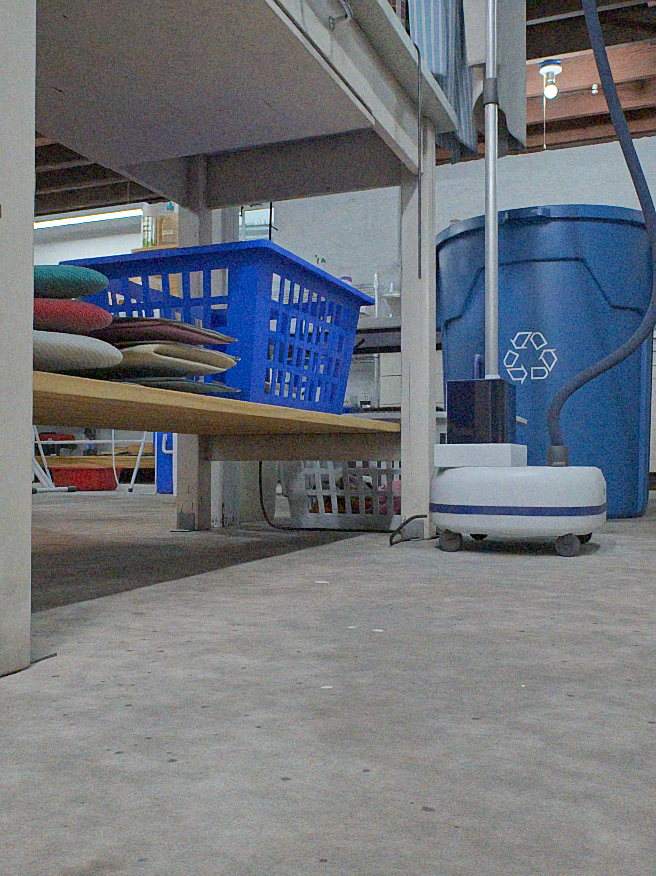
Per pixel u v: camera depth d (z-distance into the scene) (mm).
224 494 2036
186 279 1359
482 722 510
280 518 2344
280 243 6312
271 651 700
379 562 1321
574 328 2297
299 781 415
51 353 859
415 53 1493
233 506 2078
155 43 1158
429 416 1718
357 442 1801
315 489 2077
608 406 2316
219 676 618
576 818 373
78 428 6981
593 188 5466
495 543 1633
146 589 1038
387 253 5989
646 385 2384
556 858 335
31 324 643
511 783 413
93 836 354
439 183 5856
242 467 2219
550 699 559
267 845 346
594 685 595
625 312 2338
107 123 1432
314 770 430
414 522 1715
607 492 2318
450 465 1463
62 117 1408
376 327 3485
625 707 541
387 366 5347
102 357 921
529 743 472
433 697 564
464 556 1407
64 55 1193
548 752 457
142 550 1493
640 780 417
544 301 2307
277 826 364
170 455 4106
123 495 3915
